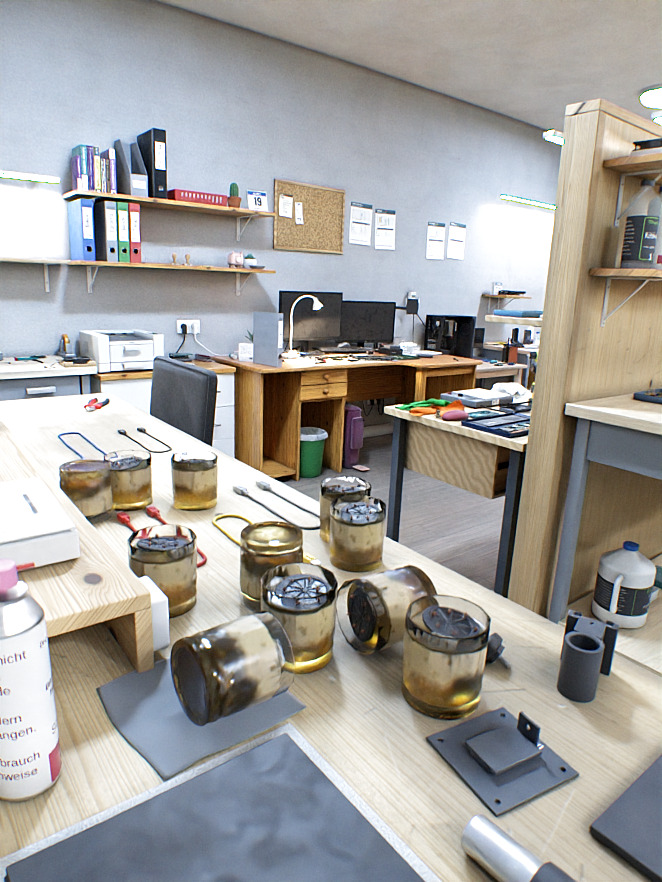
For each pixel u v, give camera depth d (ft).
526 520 6.354
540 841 1.415
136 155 10.597
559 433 5.928
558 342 5.797
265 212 11.861
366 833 1.353
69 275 10.728
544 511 6.161
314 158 13.302
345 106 13.489
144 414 5.792
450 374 13.527
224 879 1.229
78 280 10.842
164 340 12.114
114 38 10.276
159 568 2.247
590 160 5.303
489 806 1.502
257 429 11.543
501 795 1.537
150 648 1.983
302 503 3.607
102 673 1.972
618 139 5.474
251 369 11.313
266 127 12.427
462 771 1.613
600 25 10.755
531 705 1.902
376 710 1.856
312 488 11.922
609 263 5.840
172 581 2.282
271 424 12.826
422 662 1.805
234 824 1.362
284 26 11.496
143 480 3.375
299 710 1.838
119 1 10.182
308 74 12.739
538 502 6.206
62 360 9.708
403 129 14.656
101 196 9.952
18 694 1.389
